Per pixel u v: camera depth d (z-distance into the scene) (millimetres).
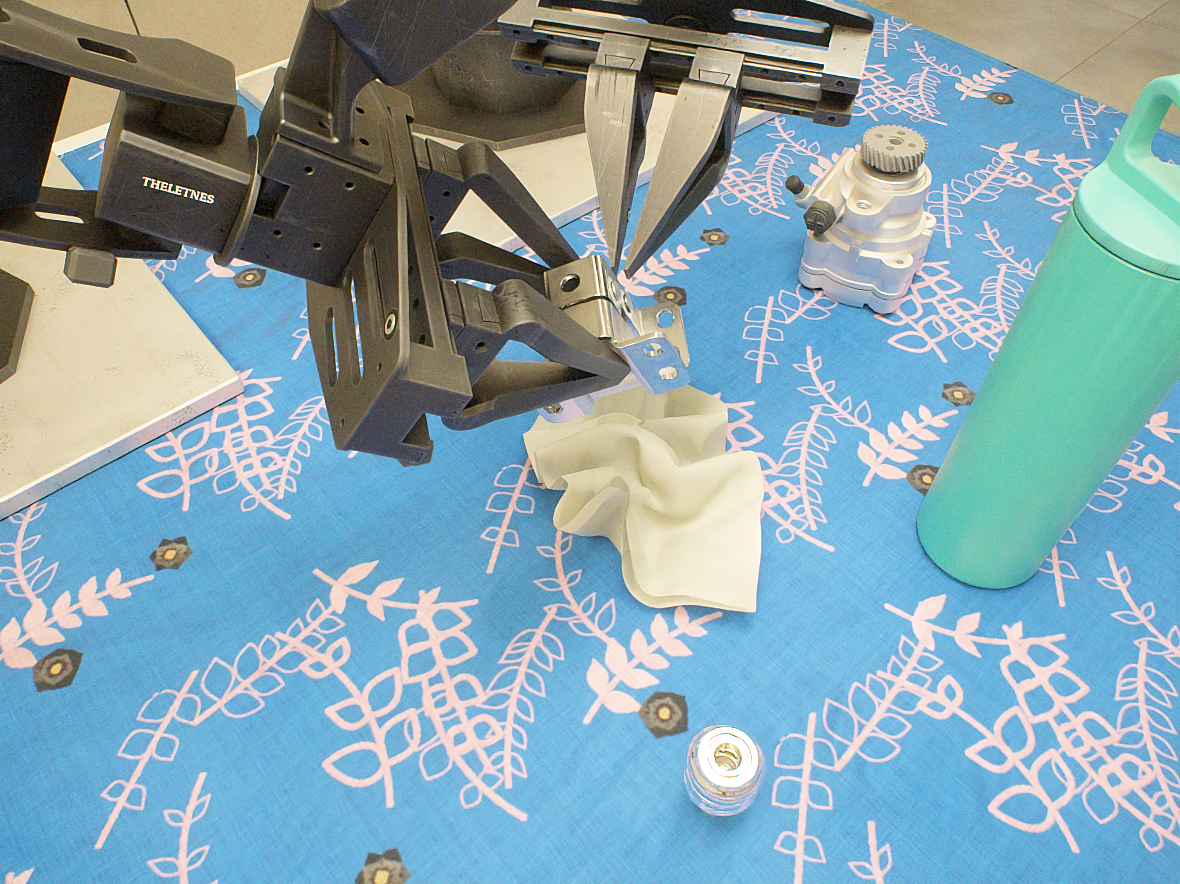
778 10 336
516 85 740
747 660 451
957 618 467
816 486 525
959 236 687
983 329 616
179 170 232
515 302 264
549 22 354
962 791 408
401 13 201
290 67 226
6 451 522
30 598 473
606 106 336
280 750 420
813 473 532
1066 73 2396
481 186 306
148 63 227
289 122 226
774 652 454
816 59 334
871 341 608
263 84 812
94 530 503
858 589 479
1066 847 391
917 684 443
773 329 615
